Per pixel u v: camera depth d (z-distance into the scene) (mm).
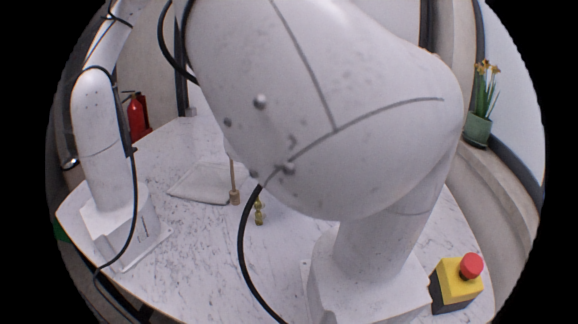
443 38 566
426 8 523
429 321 202
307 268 292
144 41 901
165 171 499
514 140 357
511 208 251
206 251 310
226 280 269
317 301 194
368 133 51
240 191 452
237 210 400
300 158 58
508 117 380
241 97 61
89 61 211
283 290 264
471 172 445
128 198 263
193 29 71
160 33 137
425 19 546
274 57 52
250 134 65
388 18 610
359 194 59
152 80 1012
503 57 342
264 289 263
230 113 68
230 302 240
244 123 64
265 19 51
